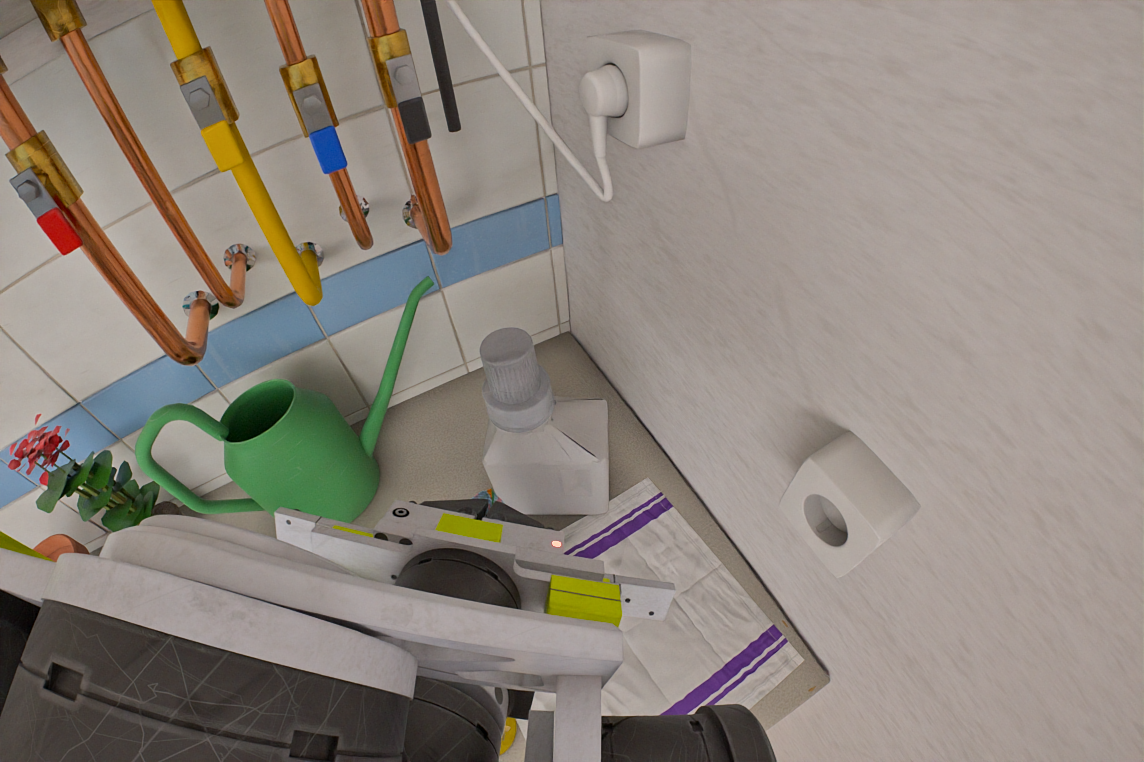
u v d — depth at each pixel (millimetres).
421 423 643
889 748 351
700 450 502
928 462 233
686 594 476
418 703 121
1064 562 166
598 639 66
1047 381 154
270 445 437
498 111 444
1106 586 146
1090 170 108
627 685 427
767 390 353
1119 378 124
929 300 197
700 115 284
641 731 115
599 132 308
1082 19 86
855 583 334
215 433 426
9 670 67
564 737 73
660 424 572
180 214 283
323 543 196
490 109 439
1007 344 167
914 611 279
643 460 580
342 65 346
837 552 282
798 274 274
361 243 378
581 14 336
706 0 226
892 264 209
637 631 458
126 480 438
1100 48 86
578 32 354
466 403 658
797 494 302
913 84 154
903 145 173
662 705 412
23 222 278
